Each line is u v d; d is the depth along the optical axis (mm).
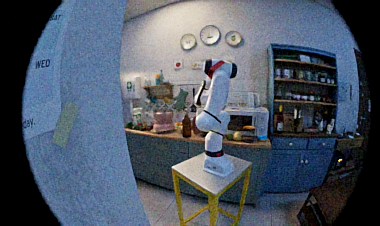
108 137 140
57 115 79
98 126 127
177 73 1973
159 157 1559
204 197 1567
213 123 809
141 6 1744
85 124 111
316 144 1160
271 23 1399
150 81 2005
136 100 2325
